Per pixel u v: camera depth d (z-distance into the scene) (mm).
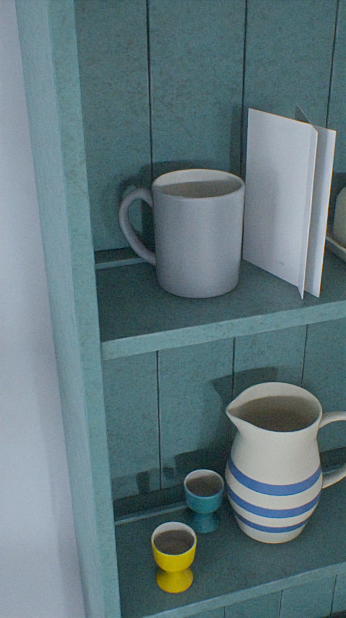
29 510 893
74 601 998
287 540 809
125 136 663
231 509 861
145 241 722
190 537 754
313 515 850
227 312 592
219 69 660
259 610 1081
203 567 783
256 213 650
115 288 635
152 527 837
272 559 791
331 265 671
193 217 572
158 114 663
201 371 825
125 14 612
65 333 626
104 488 620
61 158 470
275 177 614
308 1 655
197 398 843
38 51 495
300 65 683
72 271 511
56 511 908
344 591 1126
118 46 623
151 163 687
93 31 611
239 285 636
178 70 649
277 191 617
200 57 650
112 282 646
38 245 727
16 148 674
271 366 854
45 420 834
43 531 917
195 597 748
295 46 672
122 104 648
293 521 778
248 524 798
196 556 797
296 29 664
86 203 489
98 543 650
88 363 552
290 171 596
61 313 632
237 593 754
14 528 900
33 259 733
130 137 665
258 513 772
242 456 768
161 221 591
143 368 797
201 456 890
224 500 875
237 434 781
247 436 750
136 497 882
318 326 847
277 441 730
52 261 636
